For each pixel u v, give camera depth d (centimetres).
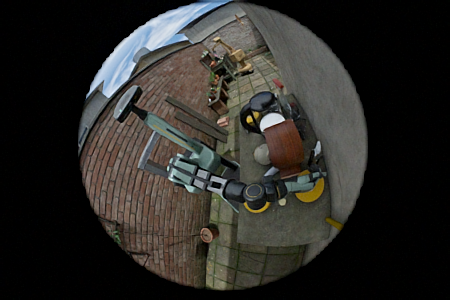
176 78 162.2
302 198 29.7
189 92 186.4
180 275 55.1
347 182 12.7
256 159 49.9
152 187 94.9
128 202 65.1
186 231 105.3
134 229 56.2
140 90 39.3
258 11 15.0
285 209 34.9
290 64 32.7
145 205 79.7
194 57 232.1
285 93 163.4
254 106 39.6
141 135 98.1
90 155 40.7
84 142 34.2
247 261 76.1
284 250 62.9
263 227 36.2
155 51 231.3
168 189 110.8
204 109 213.9
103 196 43.2
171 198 109.0
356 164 9.1
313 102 29.5
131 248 39.0
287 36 16.9
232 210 132.2
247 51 340.4
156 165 74.5
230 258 89.5
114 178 60.6
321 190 25.7
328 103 18.1
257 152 46.7
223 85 292.9
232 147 187.6
